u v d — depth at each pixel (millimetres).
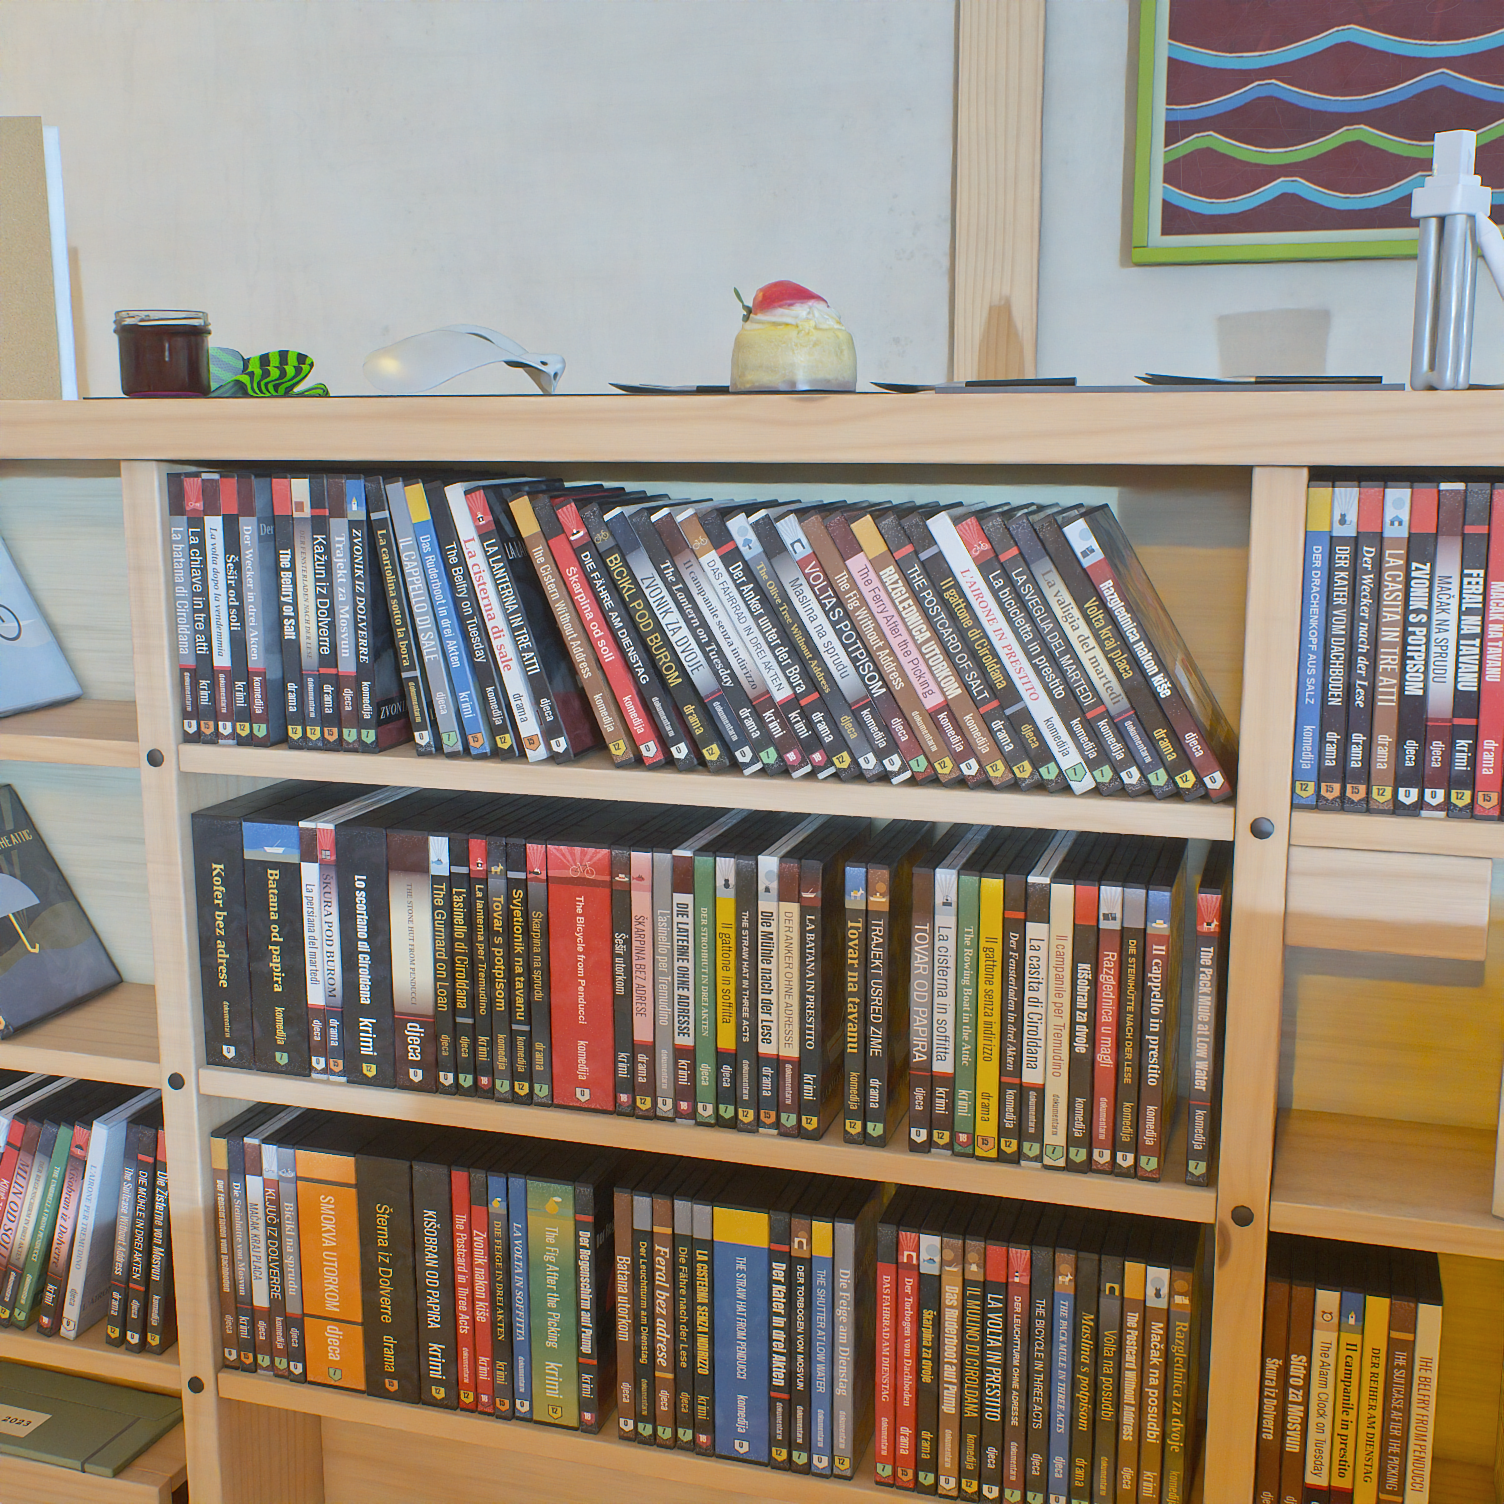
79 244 2069
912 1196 1230
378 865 1255
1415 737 1030
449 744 1223
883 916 1149
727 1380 1242
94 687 1486
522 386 1933
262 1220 1341
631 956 1210
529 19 1859
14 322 1380
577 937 1219
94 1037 1392
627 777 1178
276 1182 1332
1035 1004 1127
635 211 1861
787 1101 1191
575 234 1885
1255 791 1052
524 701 1201
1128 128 1700
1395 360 1664
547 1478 1461
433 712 1232
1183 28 1653
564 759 1196
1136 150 1675
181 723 1285
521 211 1899
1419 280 1008
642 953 1204
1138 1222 1188
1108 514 1170
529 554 1219
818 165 1795
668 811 1298
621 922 1207
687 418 1100
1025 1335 1168
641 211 1859
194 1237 1348
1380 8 1601
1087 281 1736
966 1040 1148
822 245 1808
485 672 1205
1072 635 1081
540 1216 1267
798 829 1241
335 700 1243
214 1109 1350
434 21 1891
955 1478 1203
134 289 2057
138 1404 1535
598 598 1169
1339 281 1667
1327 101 1627
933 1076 1158
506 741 1210
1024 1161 1147
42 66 2043
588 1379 1279
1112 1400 1158
